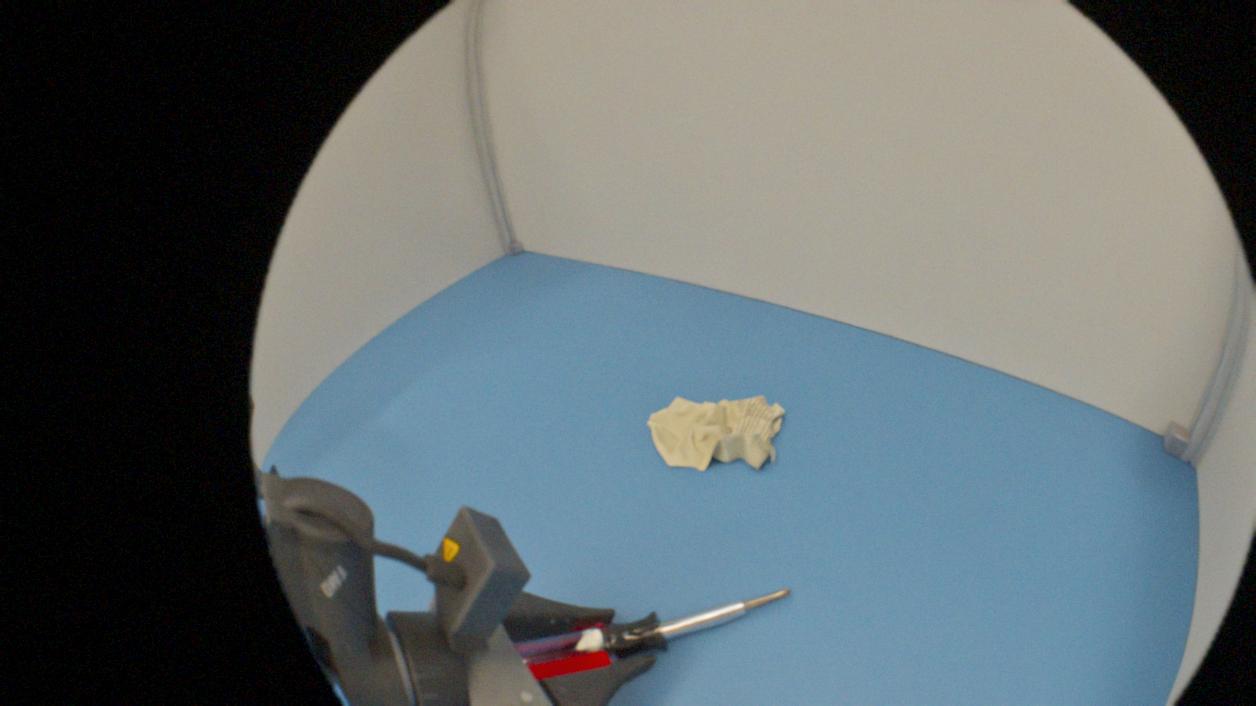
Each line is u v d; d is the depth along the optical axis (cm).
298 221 41.6
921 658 26.2
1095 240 33.3
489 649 17.1
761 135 48.3
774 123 46.4
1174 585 24.4
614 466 41.9
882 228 47.4
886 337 55.3
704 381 50.9
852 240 50.6
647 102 53.6
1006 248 40.1
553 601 25.9
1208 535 24.5
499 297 77.3
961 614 28.2
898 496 36.9
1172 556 26.6
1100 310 36.8
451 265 87.2
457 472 42.3
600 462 42.4
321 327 60.8
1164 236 27.3
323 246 54.0
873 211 46.8
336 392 59.5
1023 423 41.9
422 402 53.1
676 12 41.5
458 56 59.9
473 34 57.1
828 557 33.1
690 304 65.6
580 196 74.0
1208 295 25.9
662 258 71.5
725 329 59.3
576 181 72.2
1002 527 33.2
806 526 35.5
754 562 33.3
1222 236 20.2
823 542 34.2
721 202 58.0
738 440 39.6
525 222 90.5
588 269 81.4
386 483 41.2
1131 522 30.8
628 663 24.4
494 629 15.8
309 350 58.9
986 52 28.3
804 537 34.7
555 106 63.2
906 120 38.1
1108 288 34.9
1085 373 41.5
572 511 37.9
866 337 55.5
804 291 59.2
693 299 66.8
